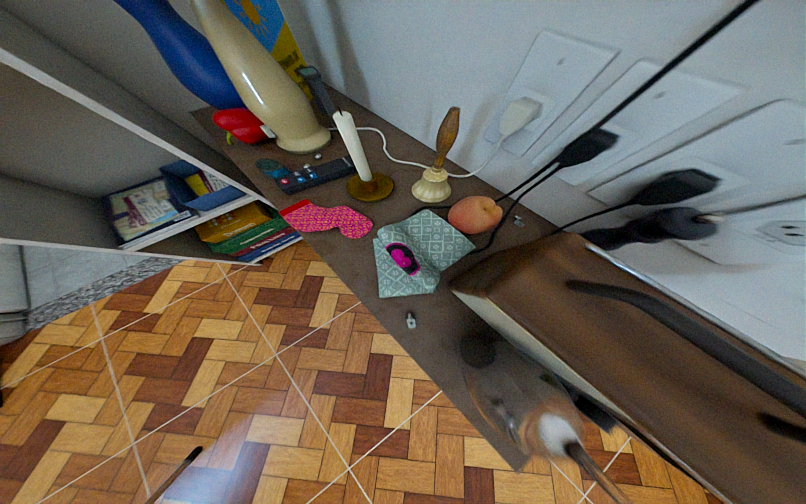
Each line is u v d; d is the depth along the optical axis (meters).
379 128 0.393
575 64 0.149
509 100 0.202
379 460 0.557
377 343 0.690
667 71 0.102
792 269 0.154
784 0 0.090
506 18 0.161
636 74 0.132
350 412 0.605
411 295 0.245
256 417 0.601
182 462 0.531
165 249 0.505
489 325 0.229
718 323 0.106
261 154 0.360
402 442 0.574
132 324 0.721
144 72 0.355
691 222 0.151
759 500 0.082
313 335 0.702
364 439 0.577
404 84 0.297
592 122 0.167
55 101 0.327
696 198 0.157
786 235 0.138
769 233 0.143
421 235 0.269
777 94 0.107
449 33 0.200
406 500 0.523
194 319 0.728
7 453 0.567
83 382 0.642
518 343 0.171
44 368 0.660
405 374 0.648
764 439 0.090
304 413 0.605
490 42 0.181
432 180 0.264
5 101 0.303
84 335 0.705
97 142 0.394
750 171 0.129
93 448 0.571
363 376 0.646
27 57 0.199
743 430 0.091
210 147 0.506
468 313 0.235
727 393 0.098
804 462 0.087
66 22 0.280
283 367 0.659
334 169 0.316
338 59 0.368
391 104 0.357
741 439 0.090
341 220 0.283
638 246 0.228
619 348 0.107
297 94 0.274
